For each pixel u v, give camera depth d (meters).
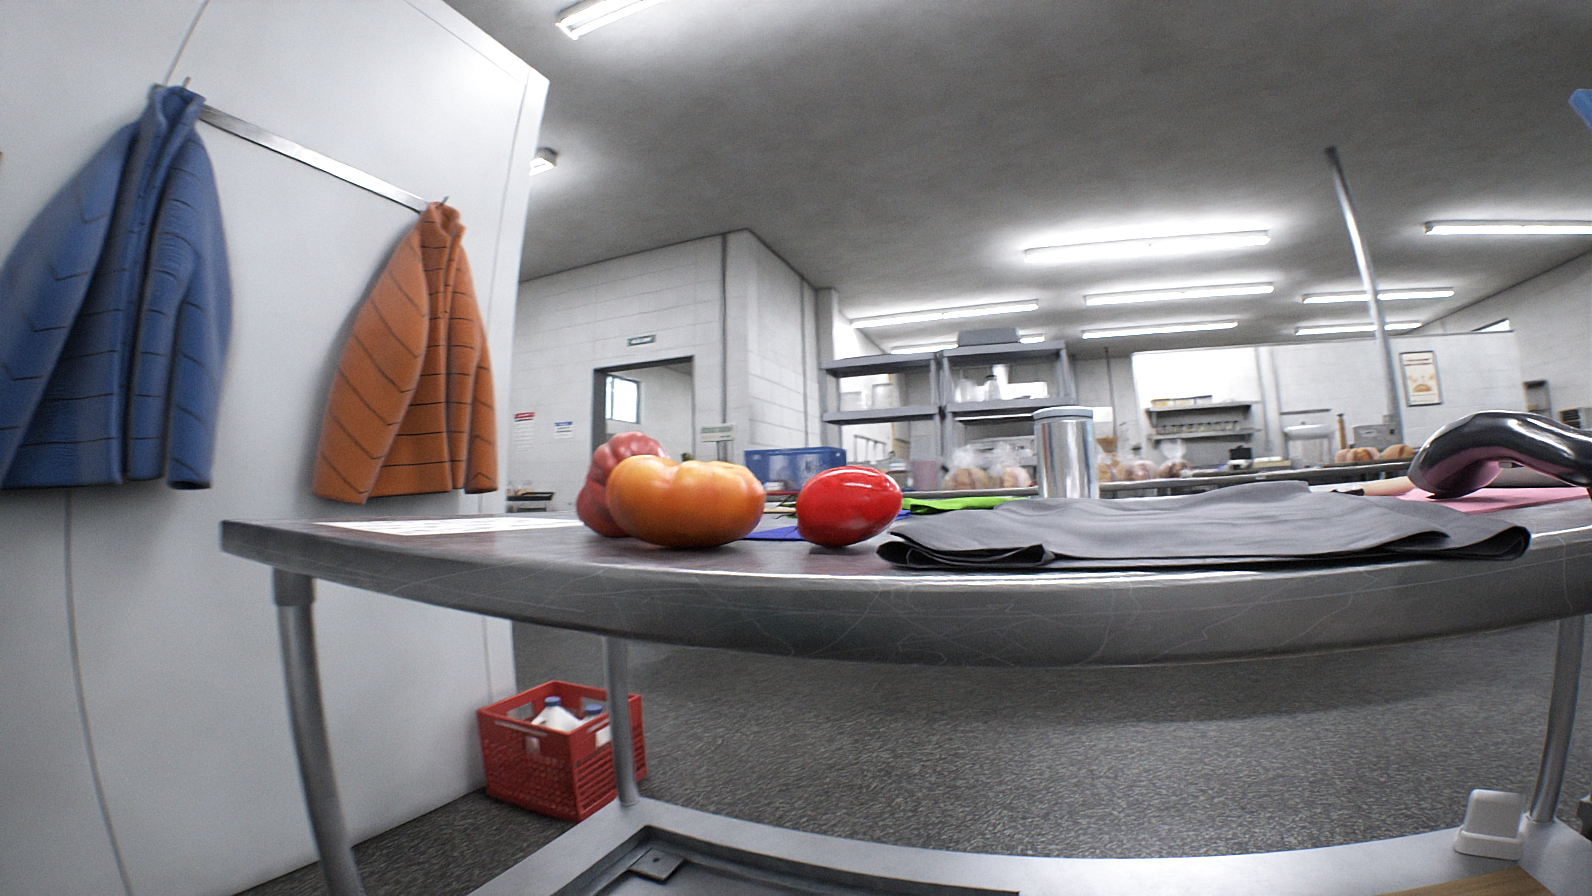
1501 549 0.138
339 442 1.035
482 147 1.547
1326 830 0.861
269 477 0.966
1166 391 5.650
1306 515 0.246
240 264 0.909
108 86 0.593
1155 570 0.201
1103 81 2.783
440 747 1.251
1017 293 6.662
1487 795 0.454
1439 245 4.254
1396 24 1.828
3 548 0.473
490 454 1.354
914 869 0.761
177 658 0.725
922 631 0.225
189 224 0.699
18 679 0.452
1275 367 5.238
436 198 1.400
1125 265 5.643
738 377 4.715
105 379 0.580
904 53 2.676
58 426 0.537
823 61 2.748
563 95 2.875
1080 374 10.423
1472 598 0.147
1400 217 3.845
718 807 1.343
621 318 5.214
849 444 7.328
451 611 1.375
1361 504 0.229
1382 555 0.167
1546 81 1.755
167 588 0.736
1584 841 0.334
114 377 0.590
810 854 0.820
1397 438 2.681
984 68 2.769
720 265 4.905
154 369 0.647
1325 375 5.021
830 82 2.930
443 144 1.408
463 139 1.475
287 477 1.005
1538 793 0.440
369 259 1.214
